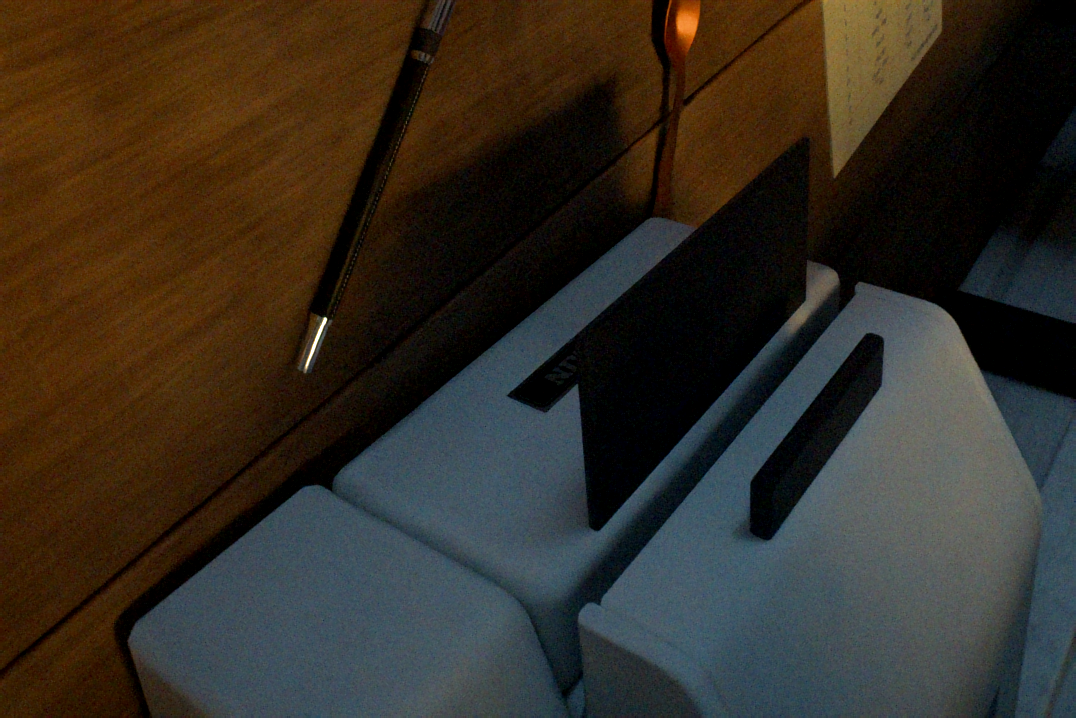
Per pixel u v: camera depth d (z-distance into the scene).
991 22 0.742
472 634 0.246
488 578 0.264
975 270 0.836
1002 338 0.723
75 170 0.227
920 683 0.288
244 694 0.236
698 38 0.425
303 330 0.287
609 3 0.371
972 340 0.738
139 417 0.251
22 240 0.220
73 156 0.226
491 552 0.267
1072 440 0.645
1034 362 0.717
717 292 0.298
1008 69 0.802
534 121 0.350
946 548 0.312
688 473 0.299
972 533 0.322
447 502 0.282
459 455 0.297
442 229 0.324
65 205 0.226
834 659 0.268
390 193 0.303
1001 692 0.357
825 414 0.285
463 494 0.284
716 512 0.278
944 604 0.304
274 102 0.265
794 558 0.269
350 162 0.289
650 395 0.278
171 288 0.251
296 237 0.279
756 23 0.462
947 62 0.682
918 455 0.315
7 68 0.211
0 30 0.209
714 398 0.310
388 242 0.307
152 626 0.253
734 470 0.291
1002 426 0.350
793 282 0.340
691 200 0.446
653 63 0.402
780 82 0.492
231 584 0.263
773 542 0.269
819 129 0.539
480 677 0.242
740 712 0.244
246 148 0.261
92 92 0.226
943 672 0.295
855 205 0.601
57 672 0.247
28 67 0.214
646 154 0.410
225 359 0.268
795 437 0.277
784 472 0.268
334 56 0.277
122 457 0.250
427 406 0.316
